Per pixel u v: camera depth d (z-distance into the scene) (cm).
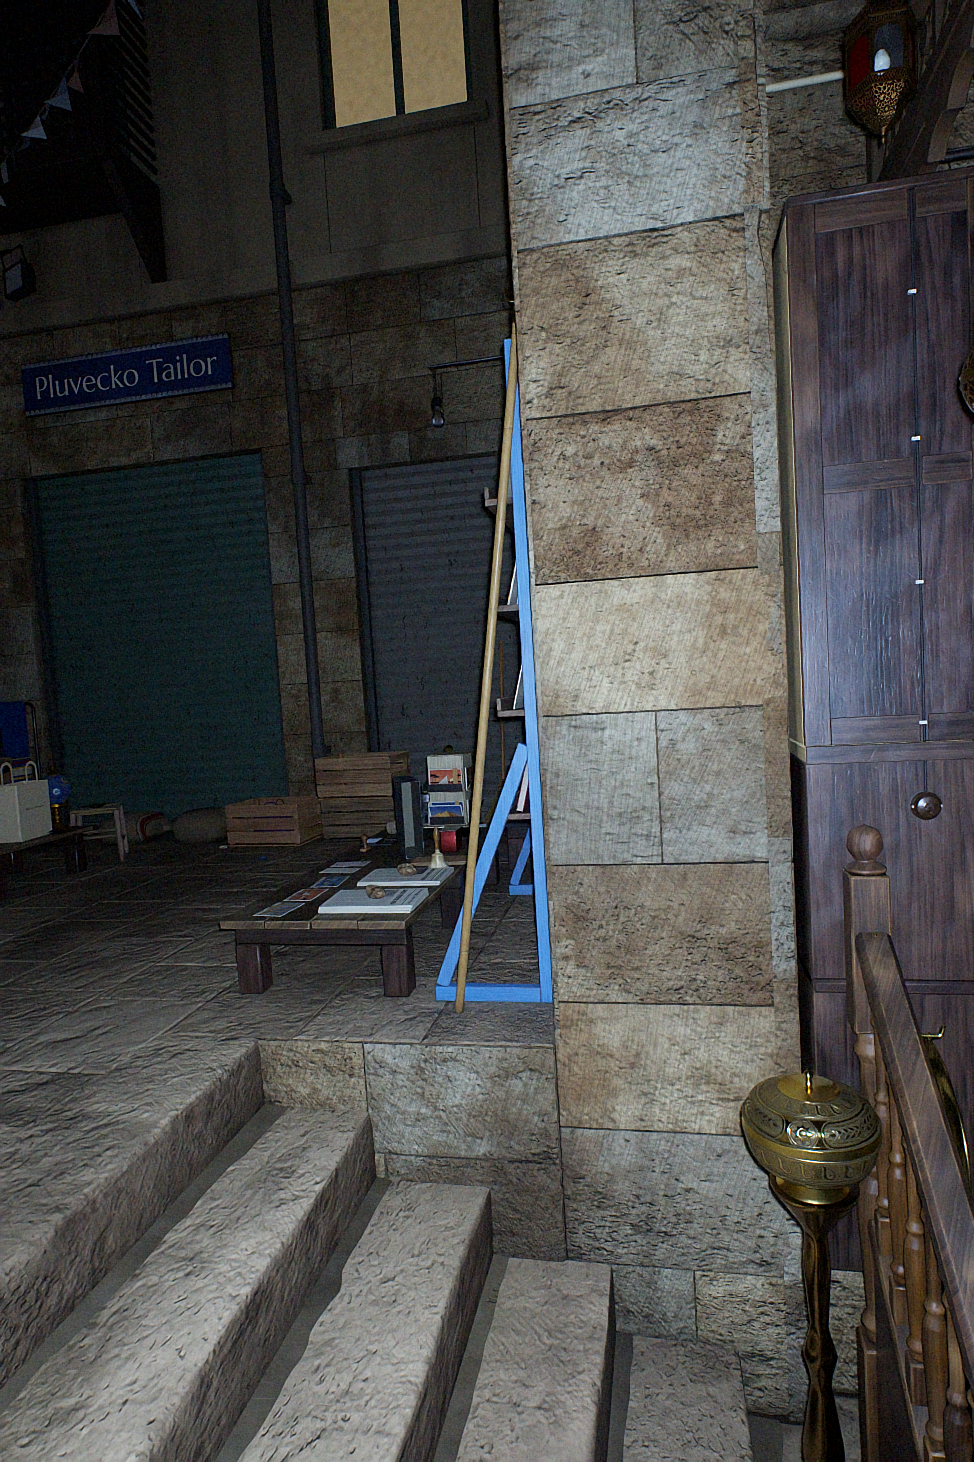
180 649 603.7
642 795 205.2
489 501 238.0
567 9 194.7
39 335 592.3
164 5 558.2
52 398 588.7
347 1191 206.0
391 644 570.5
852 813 186.1
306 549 550.6
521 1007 240.8
